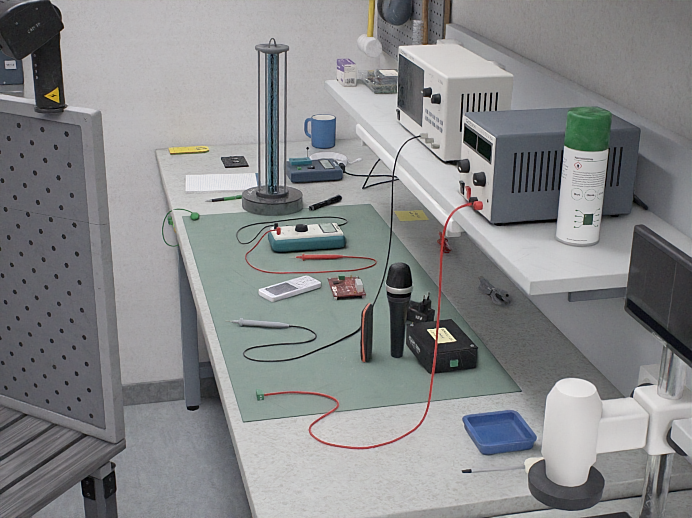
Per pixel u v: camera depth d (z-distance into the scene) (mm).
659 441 1317
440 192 1814
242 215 2732
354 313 2183
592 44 1964
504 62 2296
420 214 2761
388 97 2463
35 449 1803
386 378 1924
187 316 3455
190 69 3258
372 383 1906
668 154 1670
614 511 1556
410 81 2110
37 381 1871
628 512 1554
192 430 3473
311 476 1631
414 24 2782
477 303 2242
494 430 1757
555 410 1282
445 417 1802
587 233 1576
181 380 3628
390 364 1975
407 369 1957
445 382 1913
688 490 1608
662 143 1685
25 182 1723
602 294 1524
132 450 3355
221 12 3217
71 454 1791
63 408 1861
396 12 2900
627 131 1640
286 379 1915
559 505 1305
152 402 3632
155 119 3289
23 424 1879
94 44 3163
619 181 1669
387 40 3196
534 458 1637
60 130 1649
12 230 1776
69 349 1803
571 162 1546
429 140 1995
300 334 2088
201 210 2769
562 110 1741
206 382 3653
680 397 1319
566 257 1541
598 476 1342
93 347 1773
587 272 1489
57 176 1684
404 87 2154
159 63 3229
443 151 1951
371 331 1982
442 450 1705
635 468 1663
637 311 1343
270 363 1972
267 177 2736
